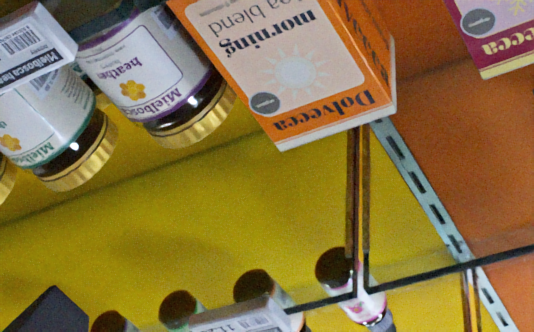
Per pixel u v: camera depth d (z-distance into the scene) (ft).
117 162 2.573
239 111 2.372
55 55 1.343
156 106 1.563
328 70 1.462
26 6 1.311
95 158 1.755
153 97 1.548
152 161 2.556
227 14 1.393
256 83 1.500
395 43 2.148
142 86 1.530
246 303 1.865
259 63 1.465
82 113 1.709
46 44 1.328
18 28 1.308
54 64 1.359
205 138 2.463
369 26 1.527
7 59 1.358
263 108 1.543
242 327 1.888
